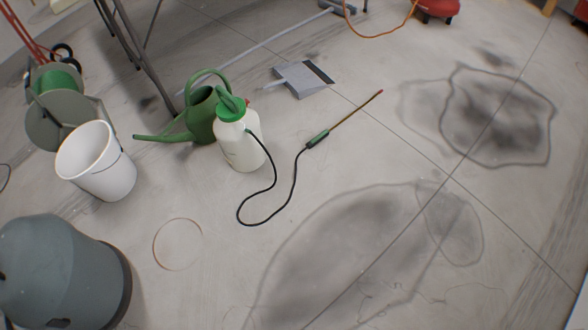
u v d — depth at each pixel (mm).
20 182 1185
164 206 1026
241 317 792
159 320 797
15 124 1492
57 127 1027
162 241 949
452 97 1195
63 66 1135
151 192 1066
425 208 921
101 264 704
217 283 856
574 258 717
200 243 935
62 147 920
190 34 1709
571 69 1288
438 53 1386
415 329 716
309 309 787
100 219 1019
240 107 867
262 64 1428
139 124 1286
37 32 2416
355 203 959
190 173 1096
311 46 1482
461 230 860
